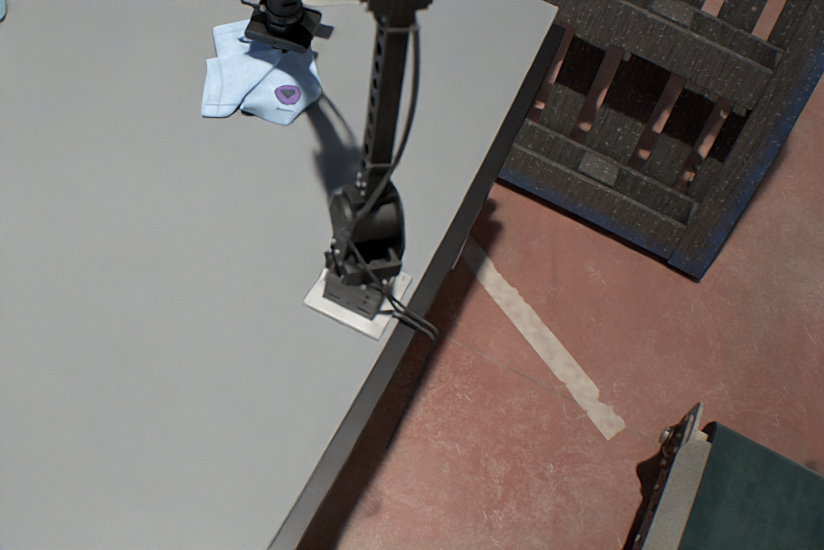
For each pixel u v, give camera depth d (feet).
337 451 4.454
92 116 5.644
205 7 6.202
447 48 6.019
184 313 4.880
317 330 4.827
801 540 5.934
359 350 4.761
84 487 4.330
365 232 4.502
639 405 7.785
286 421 4.535
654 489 6.666
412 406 7.817
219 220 5.219
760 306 8.356
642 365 8.014
